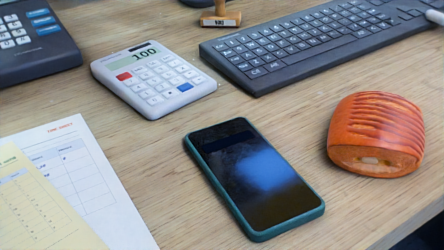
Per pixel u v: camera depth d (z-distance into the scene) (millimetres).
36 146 491
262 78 565
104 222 402
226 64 589
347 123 448
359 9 704
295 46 622
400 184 427
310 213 389
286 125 506
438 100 534
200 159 450
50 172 457
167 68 582
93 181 444
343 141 430
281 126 505
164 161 465
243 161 444
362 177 436
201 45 627
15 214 413
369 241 376
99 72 582
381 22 672
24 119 534
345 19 679
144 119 525
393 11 703
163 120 522
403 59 614
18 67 585
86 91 579
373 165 433
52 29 641
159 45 633
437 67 594
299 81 579
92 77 606
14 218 409
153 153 476
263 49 614
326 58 601
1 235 394
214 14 715
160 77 571
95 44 684
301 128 501
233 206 398
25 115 540
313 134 491
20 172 458
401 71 589
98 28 730
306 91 560
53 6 809
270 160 444
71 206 418
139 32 713
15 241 388
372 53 631
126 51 620
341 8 707
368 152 421
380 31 656
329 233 384
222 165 441
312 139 485
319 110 527
